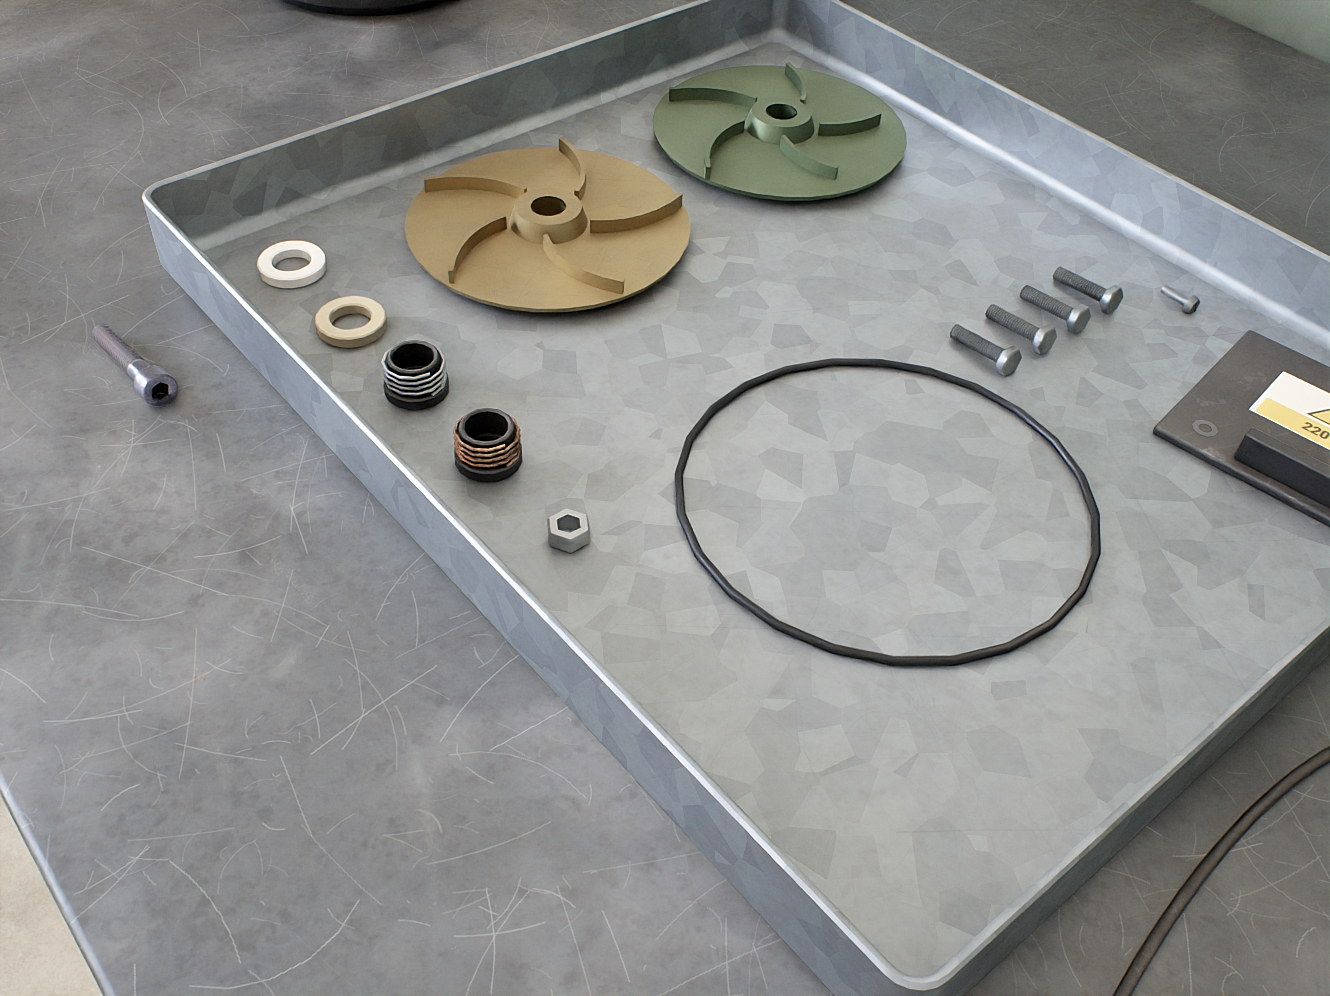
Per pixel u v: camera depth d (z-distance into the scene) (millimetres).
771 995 318
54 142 573
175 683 374
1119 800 356
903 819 349
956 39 680
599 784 357
